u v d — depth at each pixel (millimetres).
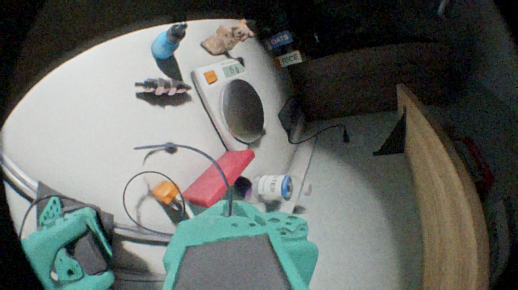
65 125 104
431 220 213
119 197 177
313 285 291
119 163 186
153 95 244
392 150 521
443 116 325
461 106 466
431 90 554
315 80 824
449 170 165
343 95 811
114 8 543
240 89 406
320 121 949
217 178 284
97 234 71
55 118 86
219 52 384
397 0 1347
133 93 209
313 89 860
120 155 188
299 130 833
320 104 898
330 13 2429
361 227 370
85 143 136
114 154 179
